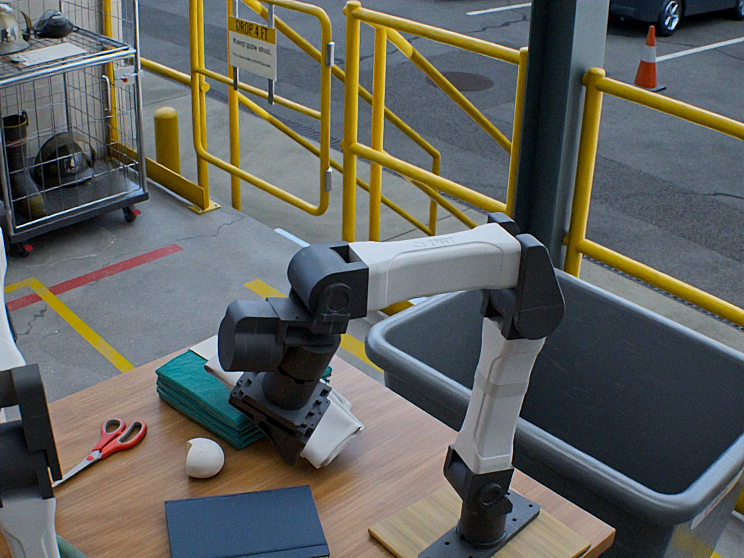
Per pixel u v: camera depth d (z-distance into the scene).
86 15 4.411
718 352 2.010
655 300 5.994
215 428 1.460
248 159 7.897
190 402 1.487
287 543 1.242
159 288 3.619
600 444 2.318
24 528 0.810
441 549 1.238
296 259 0.985
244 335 0.951
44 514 0.815
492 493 1.181
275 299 0.992
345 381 1.617
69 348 3.223
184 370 1.524
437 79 3.571
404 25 2.967
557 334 2.335
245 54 3.552
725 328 5.702
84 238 3.979
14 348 0.793
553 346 2.353
